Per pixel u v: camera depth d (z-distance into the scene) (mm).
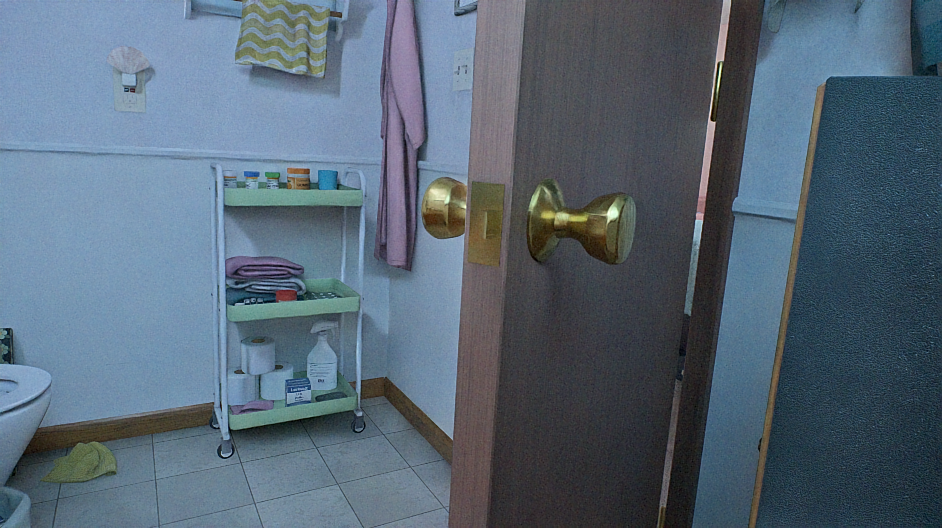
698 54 842
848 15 801
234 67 1880
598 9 484
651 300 804
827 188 345
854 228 339
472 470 439
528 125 402
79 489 1630
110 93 1732
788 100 878
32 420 1338
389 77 1927
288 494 1663
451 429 1875
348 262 2187
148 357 1913
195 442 1913
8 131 1634
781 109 888
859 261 339
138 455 1817
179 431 1977
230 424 1798
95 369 1845
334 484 1725
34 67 1636
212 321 1990
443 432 1918
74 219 1746
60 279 1757
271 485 1702
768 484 365
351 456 1883
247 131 1934
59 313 1771
